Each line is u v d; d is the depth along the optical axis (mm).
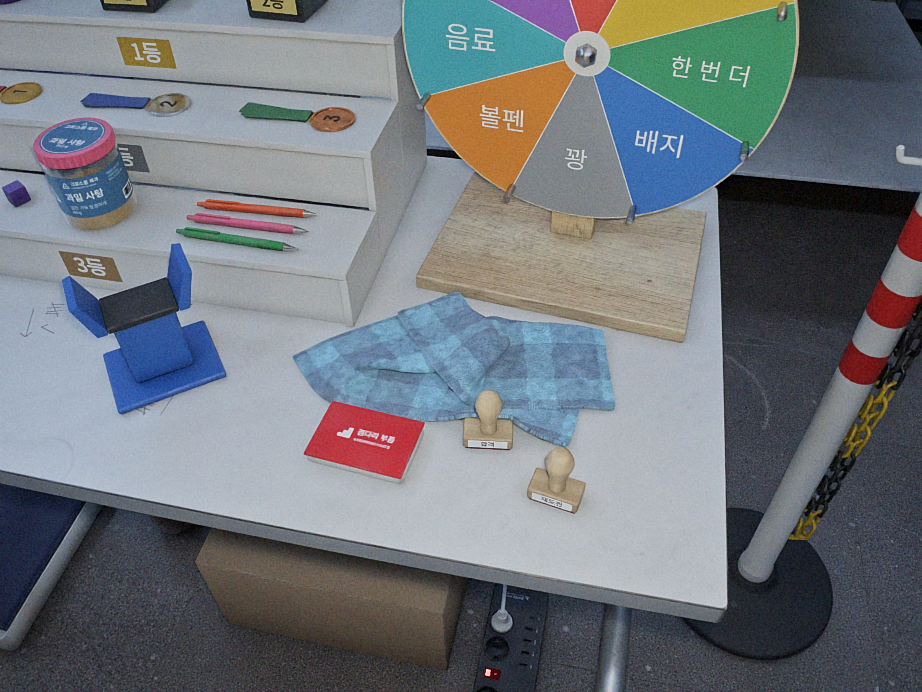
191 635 1340
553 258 886
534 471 704
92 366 802
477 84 794
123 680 1284
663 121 758
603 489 689
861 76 2268
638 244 902
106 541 1471
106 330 708
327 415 734
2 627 1336
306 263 796
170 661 1307
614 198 837
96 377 791
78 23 889
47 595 1380
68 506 1501
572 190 847
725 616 1326
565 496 664
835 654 1298
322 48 854
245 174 864
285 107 872
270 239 825
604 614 1050
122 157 883
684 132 759
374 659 1308
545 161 832
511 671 1252
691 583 625
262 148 833
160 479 702
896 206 2192
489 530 662
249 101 883
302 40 852
